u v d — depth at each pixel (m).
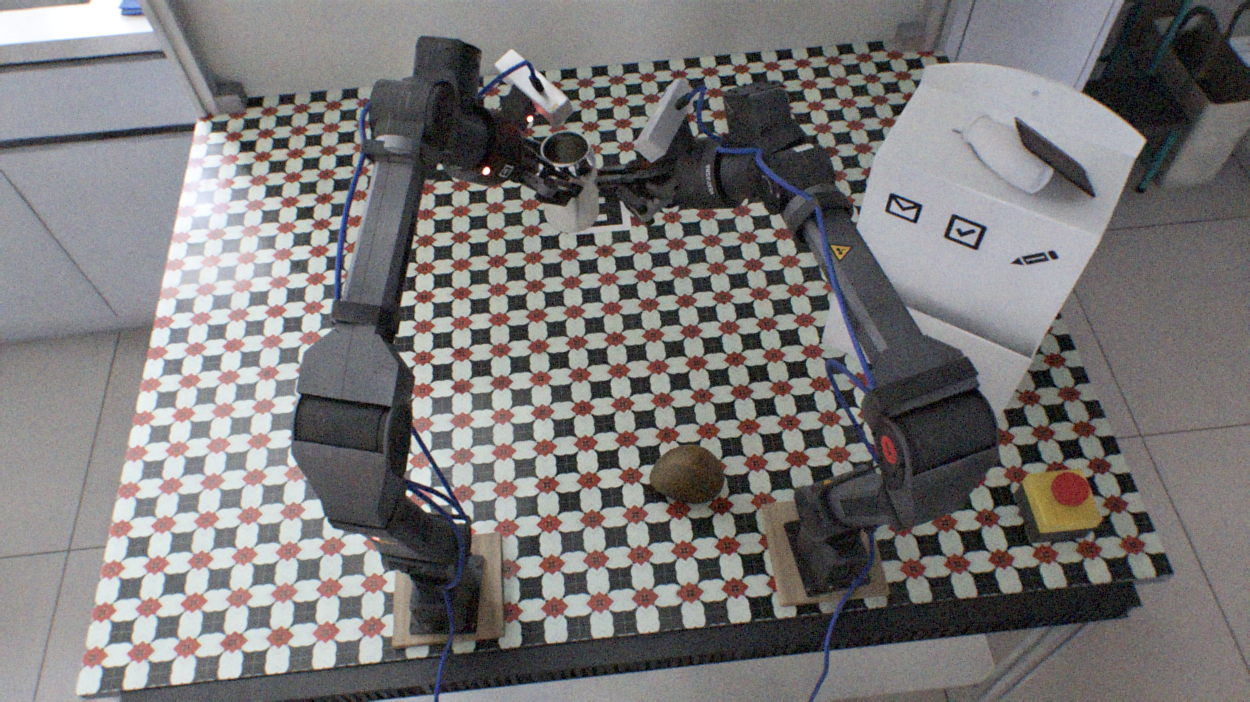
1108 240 2.494
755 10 1.592
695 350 1.321
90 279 2.169
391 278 0.779
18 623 2.005
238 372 1.322
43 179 1.911
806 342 1.323
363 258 0.783
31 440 2.250
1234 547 2.023
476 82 0.896
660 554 1.158
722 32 1.622
